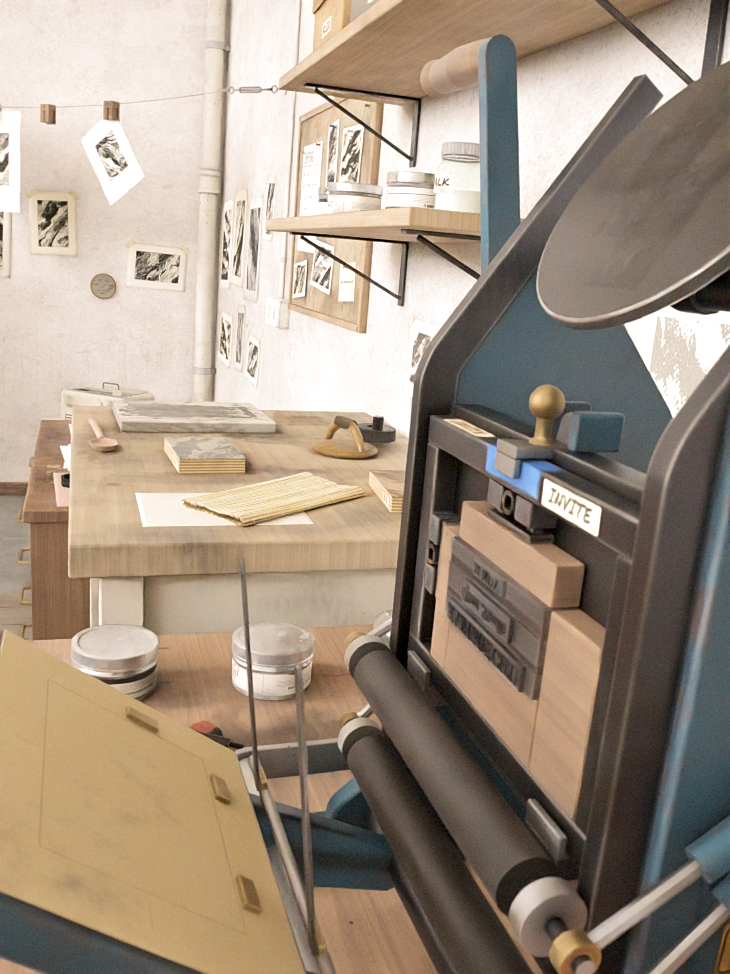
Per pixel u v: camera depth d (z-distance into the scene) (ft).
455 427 1.736
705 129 1.471
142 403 5.724
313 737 2.674
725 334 2.954
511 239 1.849
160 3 12.475
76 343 13.330
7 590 9.931
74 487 3.929
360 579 3.717
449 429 1.757
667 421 2.054
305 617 3.687
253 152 10.966
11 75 12.152
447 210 3.359
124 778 1.475
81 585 6.433
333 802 2.084
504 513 1.577
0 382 13.147
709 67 2.982
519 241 1.827
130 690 2.756
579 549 1.403
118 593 3.370
